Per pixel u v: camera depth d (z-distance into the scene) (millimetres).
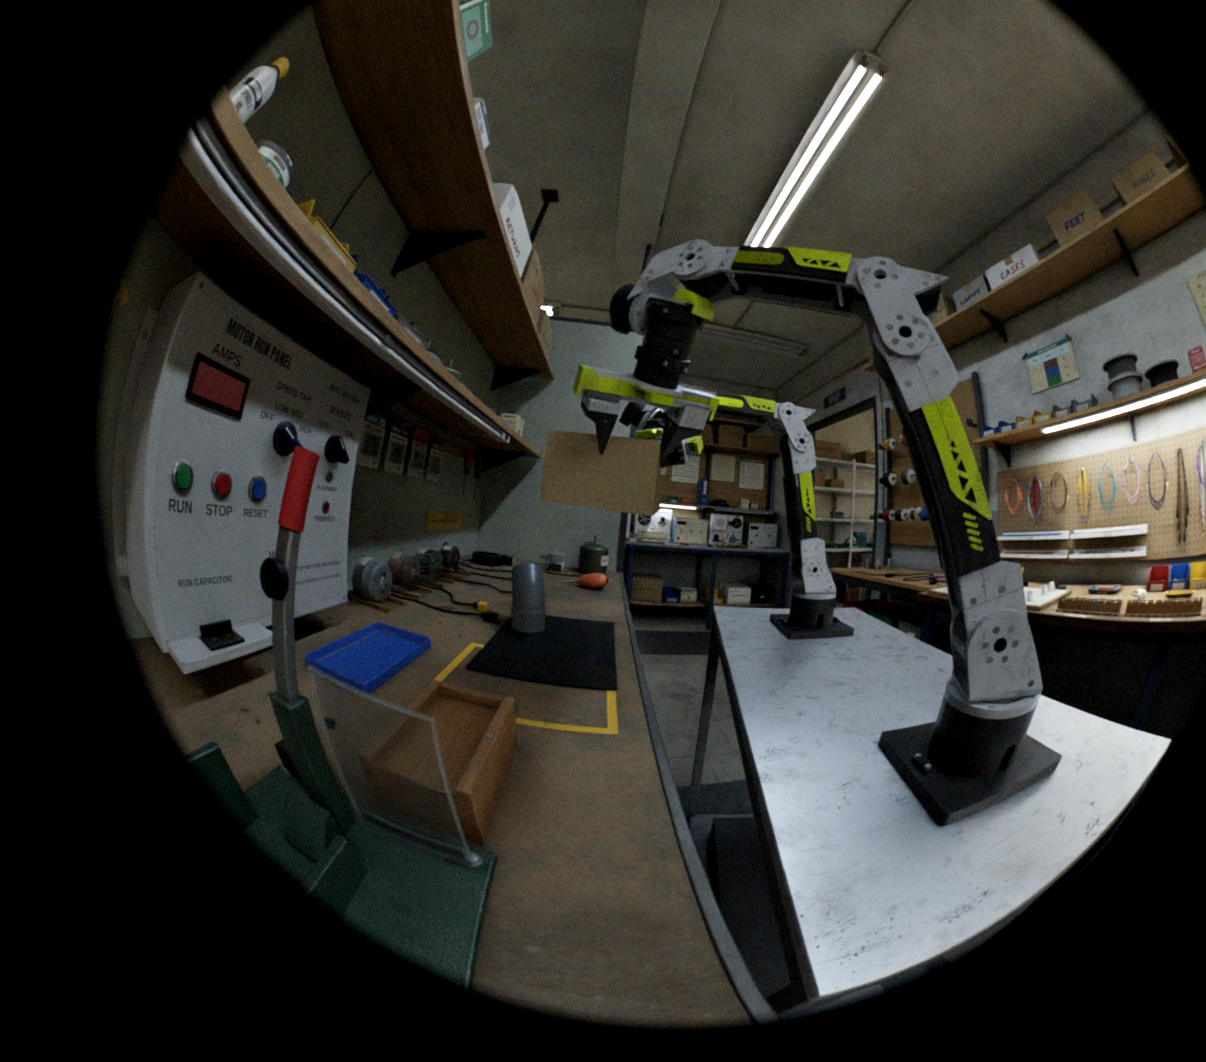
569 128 1192
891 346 253
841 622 651
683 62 727
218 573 123
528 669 441
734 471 4152
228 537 148
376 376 517
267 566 92
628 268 2022
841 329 2840
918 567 1858
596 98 1031
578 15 582
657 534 3643
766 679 420
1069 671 665
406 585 624
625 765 262
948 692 192
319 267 195
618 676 481
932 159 1042
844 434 4569
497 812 154
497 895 68
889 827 118
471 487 1279
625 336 1661
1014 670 150
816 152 1200
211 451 129
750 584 3846
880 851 96
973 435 1559
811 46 678
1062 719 140
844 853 105
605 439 425
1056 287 919
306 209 179
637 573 3646
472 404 686
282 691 74
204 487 118
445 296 838
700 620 3532
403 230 545
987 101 574
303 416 281
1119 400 593
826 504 4343
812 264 299
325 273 207
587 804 193
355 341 367
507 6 456
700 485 3934
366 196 381
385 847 61
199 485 110
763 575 3989
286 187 135
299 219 139
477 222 579
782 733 280
